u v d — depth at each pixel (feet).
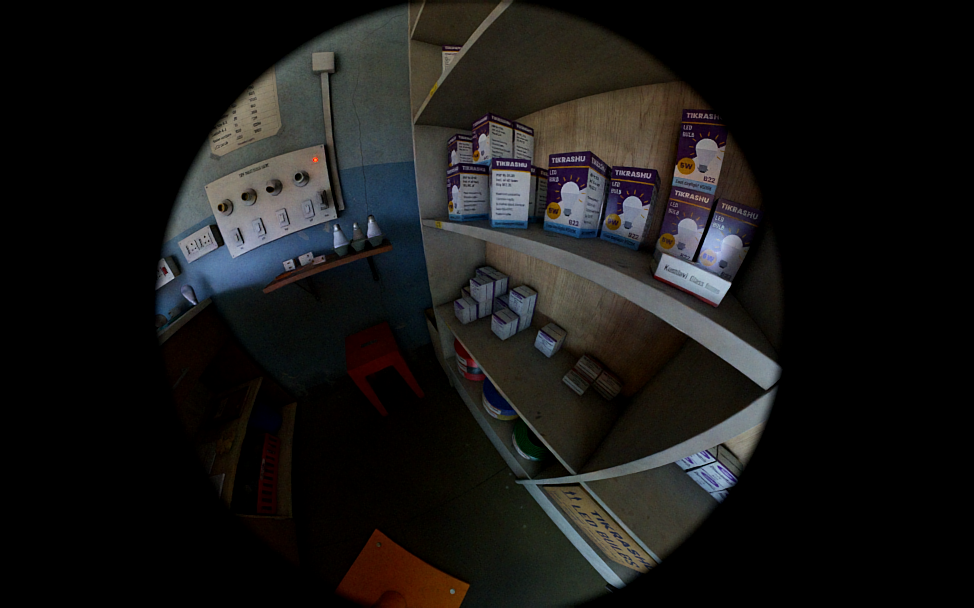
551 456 1.308
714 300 0.183
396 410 2.813
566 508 0.867
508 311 1.628
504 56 0.302
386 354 2.199
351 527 1.045
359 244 1.696
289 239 1.464
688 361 0.412
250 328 1.489
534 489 1.416
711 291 0.185
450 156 1.186
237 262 1.089
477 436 2.454
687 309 0.198
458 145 1.051
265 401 1.722
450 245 1.794
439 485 1.780
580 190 0.532
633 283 0.298
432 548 1.013
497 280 1.736
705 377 0.253
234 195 0.708
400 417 2.702
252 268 1.265
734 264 0.219
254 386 1.508
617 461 0.416
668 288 0.258
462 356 2.126
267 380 1.802
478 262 2.108
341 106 0.950
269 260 1.392
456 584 0.618
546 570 0.685
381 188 1.846
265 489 0.785
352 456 1.965
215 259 0.851
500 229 0.718
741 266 0.215
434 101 0.661
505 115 0.864
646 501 0.366
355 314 2.548
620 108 0.381
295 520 0.791
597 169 0.481
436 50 0.547
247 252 1.144
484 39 0.218
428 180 1.309
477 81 0.488
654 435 0.334
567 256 0.442
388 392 3.128
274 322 1.736
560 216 0.668
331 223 1.718
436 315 2.180
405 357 3.618
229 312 1.189
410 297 2.989
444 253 1.808
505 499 1.588
